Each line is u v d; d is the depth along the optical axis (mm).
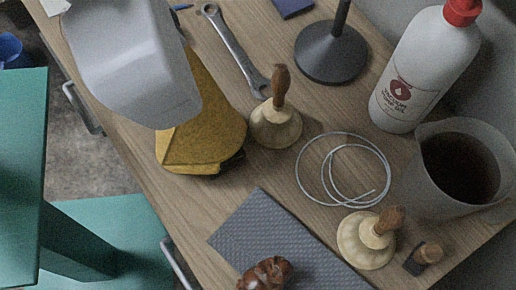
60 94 1685
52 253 983
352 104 714
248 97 712
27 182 652
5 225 628
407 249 631
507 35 560
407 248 631
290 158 675
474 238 640
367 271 617
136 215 1512
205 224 633
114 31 255
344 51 701
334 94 719
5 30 1780
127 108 270
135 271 1445
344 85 726
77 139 1621
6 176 654
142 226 1499
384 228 522
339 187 661
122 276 1437
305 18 773
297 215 643
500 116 642
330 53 699
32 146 673
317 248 610
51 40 737
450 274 1034
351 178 667
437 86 560
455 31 502
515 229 750
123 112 272
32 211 637
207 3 765
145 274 1442
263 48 747
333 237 633
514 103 608
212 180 658
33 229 627
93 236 1249
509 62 579
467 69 646
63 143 1613
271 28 762
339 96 718
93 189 1554
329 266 608
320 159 676
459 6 481
